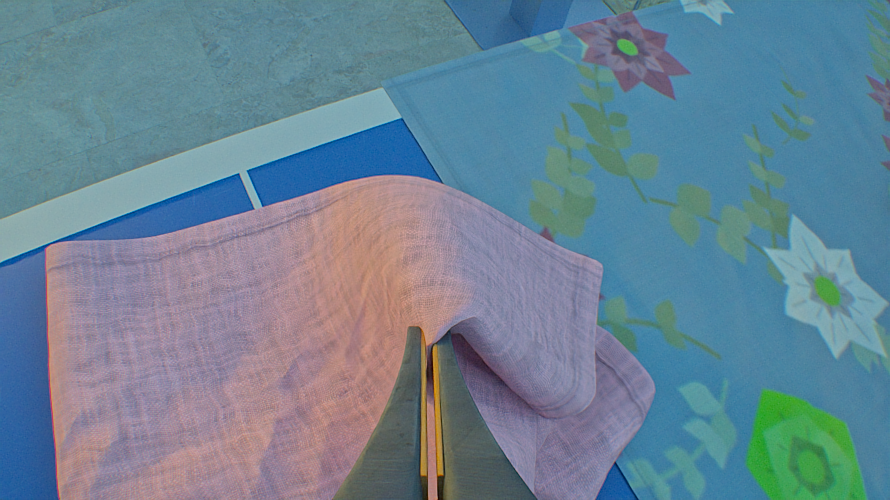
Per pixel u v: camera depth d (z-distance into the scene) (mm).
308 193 248
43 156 1106
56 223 226
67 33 1266
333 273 217
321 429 195
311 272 224
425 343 160
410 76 285
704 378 229
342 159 258
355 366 206
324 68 1297
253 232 234
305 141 260
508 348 169
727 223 267
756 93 314
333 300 214
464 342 194
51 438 189
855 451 222
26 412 192
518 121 280
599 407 210
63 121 1151
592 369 203
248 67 1273
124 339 197
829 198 284
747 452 217
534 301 204
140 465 172
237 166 250
